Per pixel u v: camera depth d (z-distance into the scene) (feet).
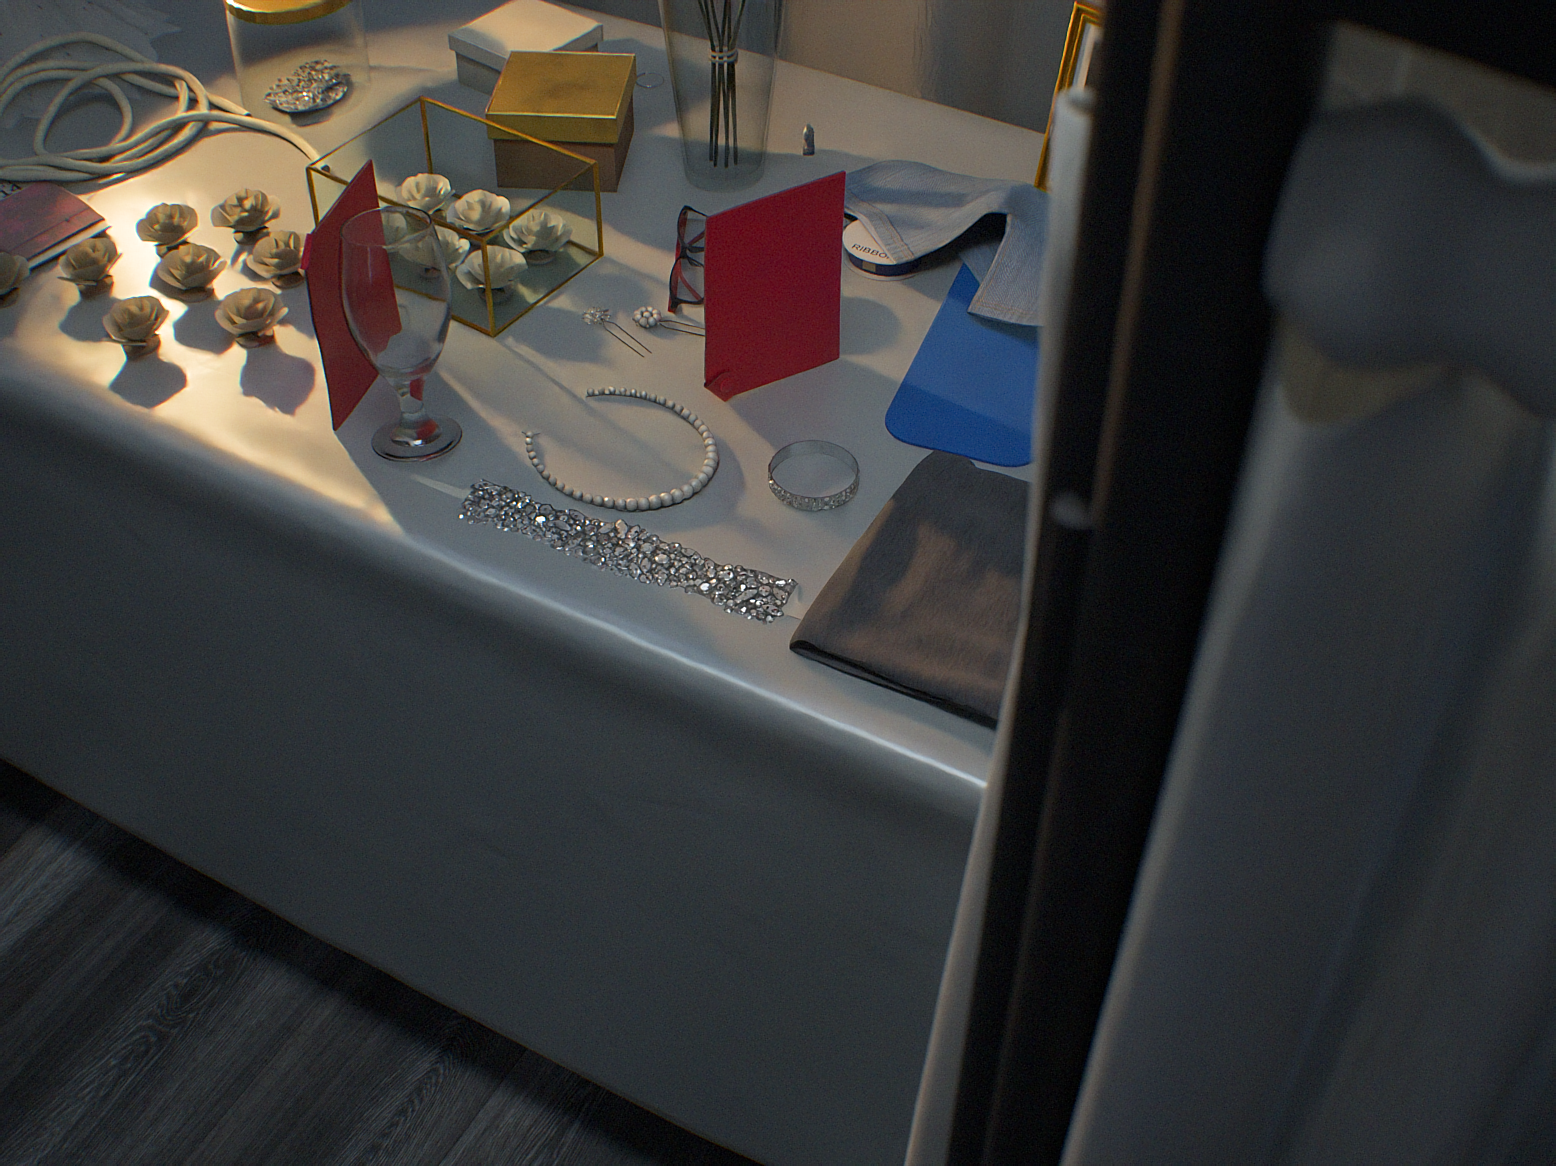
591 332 5.073
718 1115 5.418
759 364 4.850
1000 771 1.470
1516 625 0.850
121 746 5.962
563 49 5.883
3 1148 5.982
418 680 4.761
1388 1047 0.983
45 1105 6.111
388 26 6.356
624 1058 5.493
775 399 4.868
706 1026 5.116
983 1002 1.265
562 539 4.471
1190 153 0.740
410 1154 6.027
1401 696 0.926
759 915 4.637
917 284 5.240
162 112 5.957
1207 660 0.860
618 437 4.756
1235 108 0.718
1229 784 0.878
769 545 4.472
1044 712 1.053
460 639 4.547
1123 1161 1.103
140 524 5.013
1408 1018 0.955
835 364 4.975
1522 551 0.854
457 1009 5.867
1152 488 0.855
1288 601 0.802
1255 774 0.879
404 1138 6.069
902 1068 4.722
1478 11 0.645
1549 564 0.811
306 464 4.660
